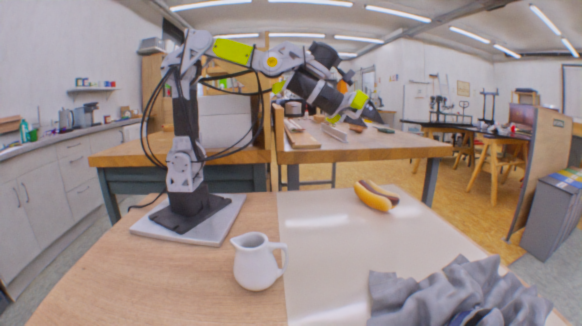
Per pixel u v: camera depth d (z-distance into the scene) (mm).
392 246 372
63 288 180
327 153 698
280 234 431
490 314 113
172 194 445
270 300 265
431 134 2571
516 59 4257
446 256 316
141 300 226
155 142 825
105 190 637
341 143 793
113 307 195
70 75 1545
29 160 768
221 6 3734
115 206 675
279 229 449
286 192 642
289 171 729
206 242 379
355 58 8205
